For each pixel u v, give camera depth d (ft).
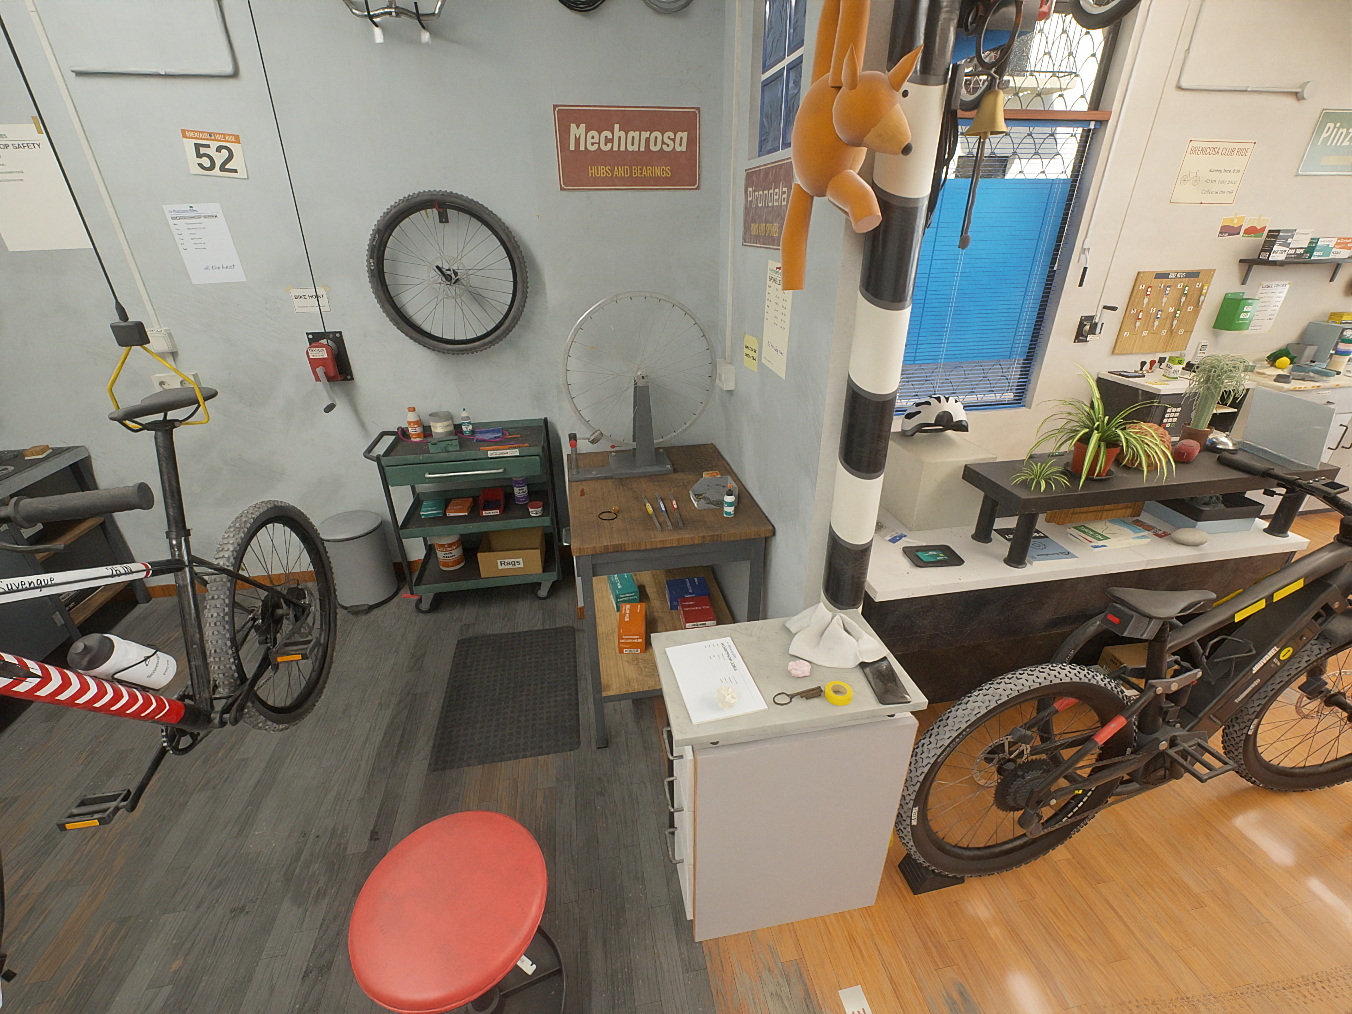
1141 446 5.036
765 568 6.570
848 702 4.200
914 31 3.427
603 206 6.816
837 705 4.196
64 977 4.925
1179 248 10.518
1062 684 4.727
